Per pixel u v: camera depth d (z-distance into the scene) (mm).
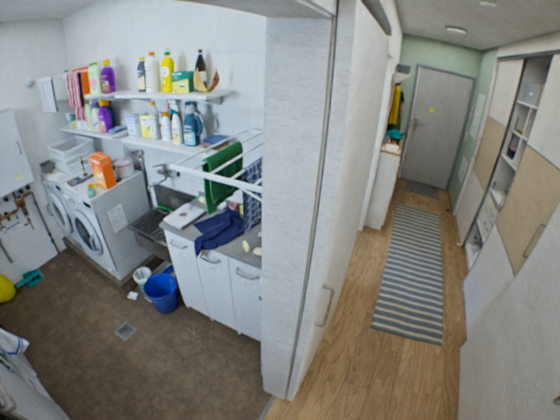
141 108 1874
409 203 3880
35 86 1840
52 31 1776
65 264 2421
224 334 1996
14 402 673
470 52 3113
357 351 1890
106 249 1960
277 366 1313
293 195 759
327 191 707
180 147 1582
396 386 1606
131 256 2227
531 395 800
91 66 1748
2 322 1651
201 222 1721
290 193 760
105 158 1754
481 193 2668
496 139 2409
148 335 1896
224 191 1258
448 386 1545
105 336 1808
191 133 1544
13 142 1680
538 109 1457
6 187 1710
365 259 2816
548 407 677
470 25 1838
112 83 1718
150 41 1544
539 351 876
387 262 2768
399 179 4592
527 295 1149
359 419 1417
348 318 2171
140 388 1502
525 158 1625
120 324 1936
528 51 1593
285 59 584
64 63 2028
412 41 3459
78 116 1551
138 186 2131
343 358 1842
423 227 3342
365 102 814
